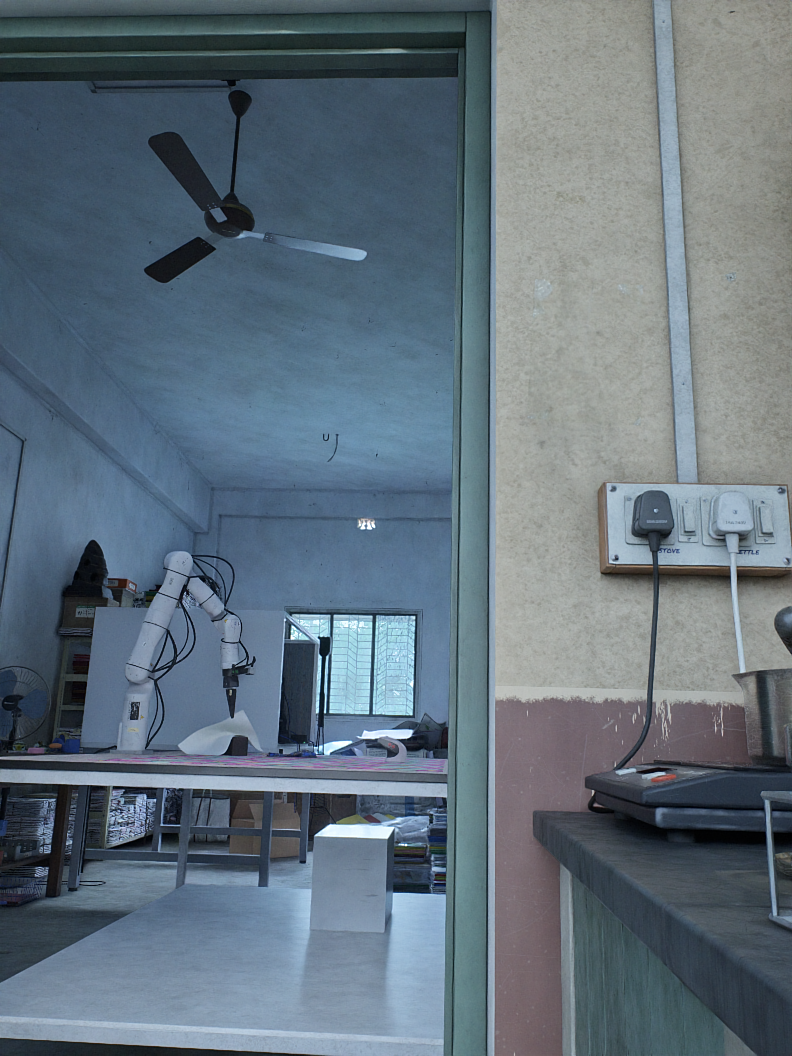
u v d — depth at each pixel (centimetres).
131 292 557.5
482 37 150.6
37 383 572.8
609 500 110.2
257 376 681.7
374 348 626.8
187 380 693.4
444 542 970.6
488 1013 111.5
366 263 515.3
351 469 909.2
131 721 306.1
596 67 131.5
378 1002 217.5
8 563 557.4
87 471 682.0
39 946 356.4
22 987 221.1
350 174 434.6
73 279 543.7
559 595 112.1
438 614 951.2
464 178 144.0
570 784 106.4
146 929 290.7
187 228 485.2
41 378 568.4
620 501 110.1
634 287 122.3
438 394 706.2
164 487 824.2
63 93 385.3
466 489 130.8
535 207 126.1
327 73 161.6
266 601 963.5
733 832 83.5
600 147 128.1
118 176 441.6
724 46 131.4
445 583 959.2
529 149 128.5
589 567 112.9
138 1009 206.3
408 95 380.2
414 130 401.9
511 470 116.6
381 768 225.9
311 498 984.0
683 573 111.2
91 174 440.7
